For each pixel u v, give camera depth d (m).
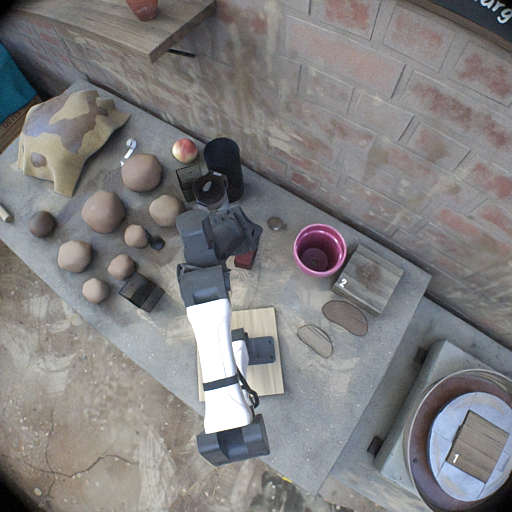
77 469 1.370
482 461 0.702
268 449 0.438
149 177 0.954
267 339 0.818
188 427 1.447
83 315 0.870
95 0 0.587
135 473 1.369
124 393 1.504
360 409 0.774
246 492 1.342
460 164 0.561
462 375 0.838
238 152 0.850
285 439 0.753
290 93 0.677
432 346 0.945
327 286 0.889
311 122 0.715
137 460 1.393
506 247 0.649
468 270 0.805
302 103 0.680
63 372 1.538
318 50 0.542
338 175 0.819
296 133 0.780
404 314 0.857
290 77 0.636
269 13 0.532
